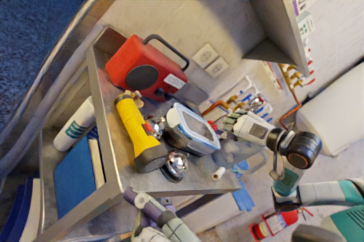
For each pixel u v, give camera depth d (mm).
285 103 1449
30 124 718
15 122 700
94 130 711
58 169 609
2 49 1386
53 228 469
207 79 911
